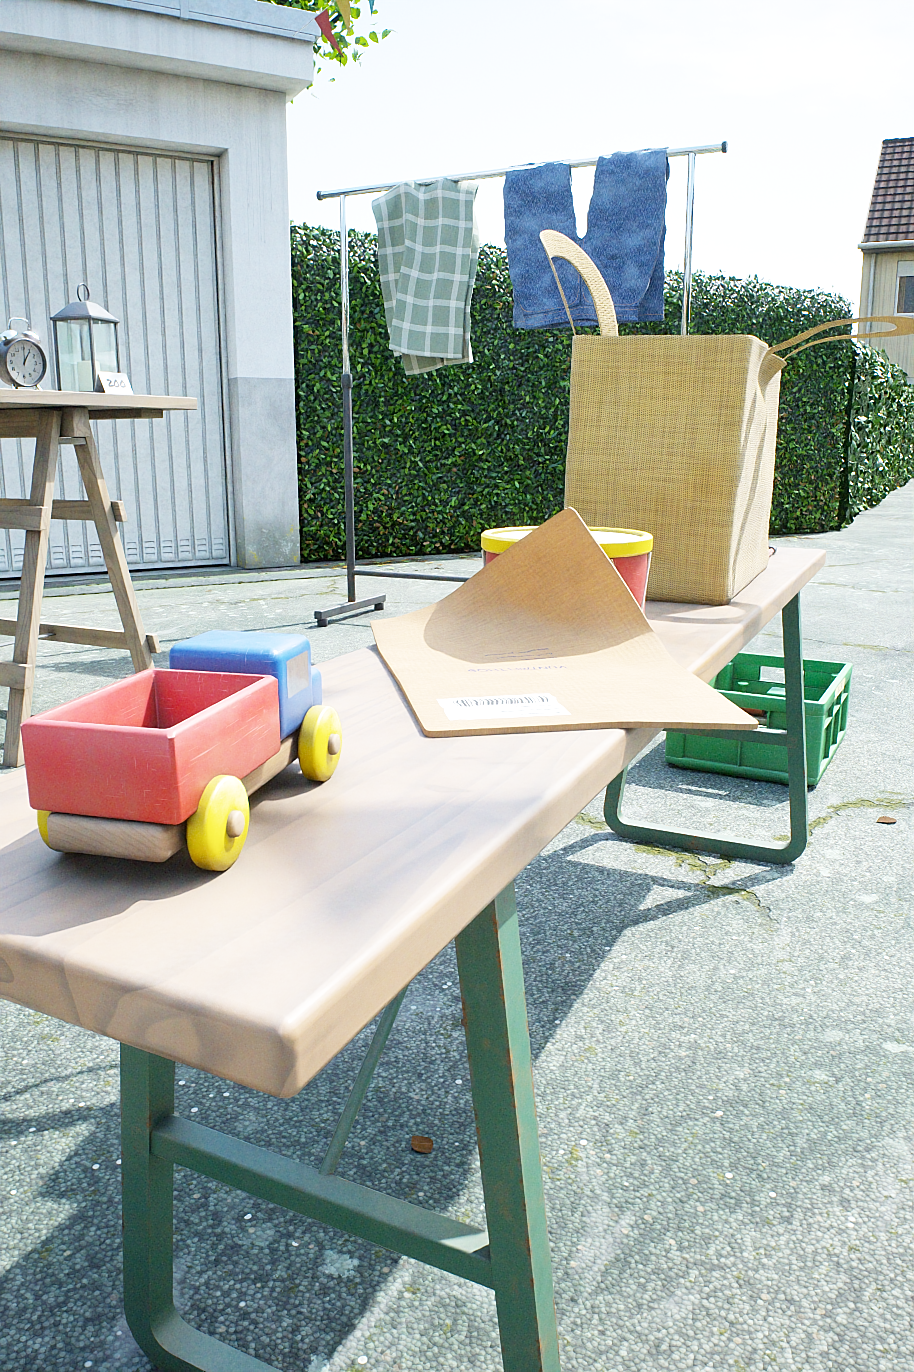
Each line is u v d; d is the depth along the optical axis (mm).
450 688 664
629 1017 1119
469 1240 535
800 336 1039
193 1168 611
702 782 1900
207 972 316
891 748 2110
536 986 1185
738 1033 1087
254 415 4937
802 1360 686
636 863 1534
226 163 4648
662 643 839
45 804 374
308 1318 724
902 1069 1018
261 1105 967
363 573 3612
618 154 2906
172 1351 667
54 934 340
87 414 2009
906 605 3996
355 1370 681
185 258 4767
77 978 323
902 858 1546
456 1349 699
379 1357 692
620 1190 855
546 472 5944
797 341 1057
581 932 1317
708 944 1283
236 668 455
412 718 610
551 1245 794
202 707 449
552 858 1553
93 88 4269
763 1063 1033
